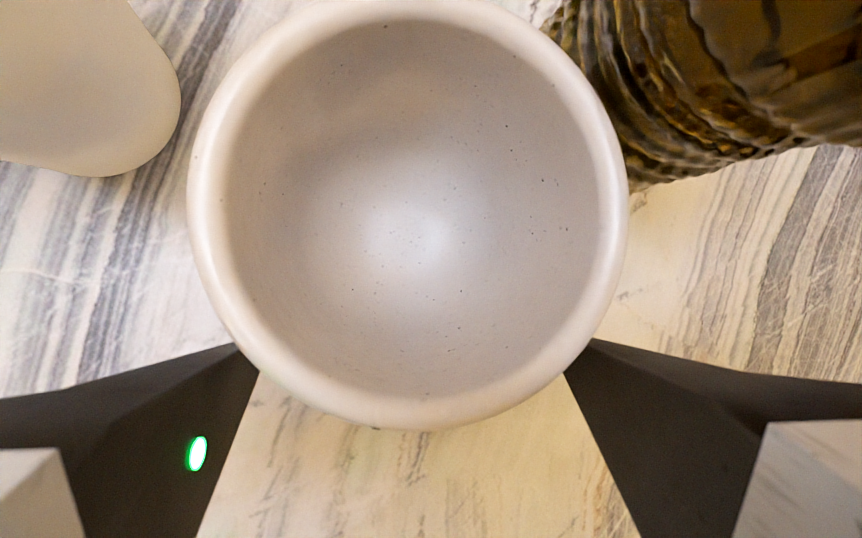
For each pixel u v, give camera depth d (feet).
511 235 0.415
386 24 0.259
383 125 0.408
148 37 0.390
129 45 0.339
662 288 0.574
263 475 0.480
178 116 0.459
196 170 0.227
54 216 0.441
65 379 0.443
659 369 0.227
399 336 0.409
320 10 0.238
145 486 0.176
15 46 0.236
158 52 0.412
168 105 0.431
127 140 0.394
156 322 0.459
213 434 0.242
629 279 0.565
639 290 0.568
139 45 0.358
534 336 0.297
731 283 0.595
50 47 0.258
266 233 0.329
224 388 0.257
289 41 0.237
